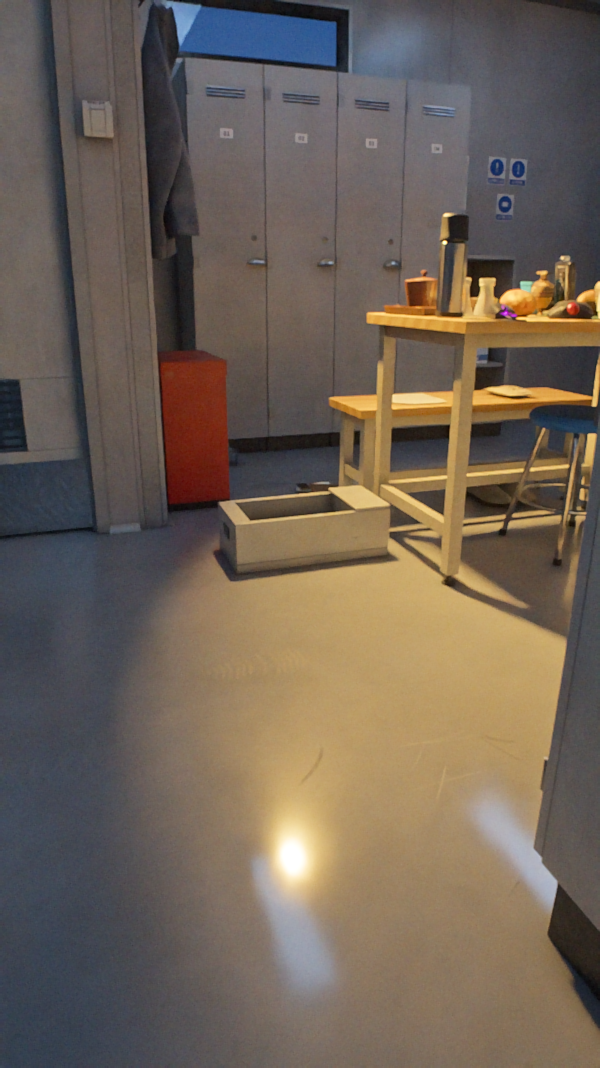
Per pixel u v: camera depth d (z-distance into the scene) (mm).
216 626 1754
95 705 1417
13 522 2371
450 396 2667
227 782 1195
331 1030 781
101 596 1924
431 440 3916
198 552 2248
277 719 1373
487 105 3856
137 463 2389
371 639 1689
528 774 1211
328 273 3425
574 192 4200
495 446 3771
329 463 3394
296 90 3103
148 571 2096
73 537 2384
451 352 3779
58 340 2232
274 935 904
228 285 3292
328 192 3297
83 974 847
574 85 3977
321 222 3333
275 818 1112
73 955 872
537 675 1527
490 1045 762
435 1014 798
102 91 1996
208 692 1466
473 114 3848
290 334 3464
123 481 2394
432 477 2444
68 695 1452
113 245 2143
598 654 752
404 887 979
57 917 927
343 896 965
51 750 1275
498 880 989
